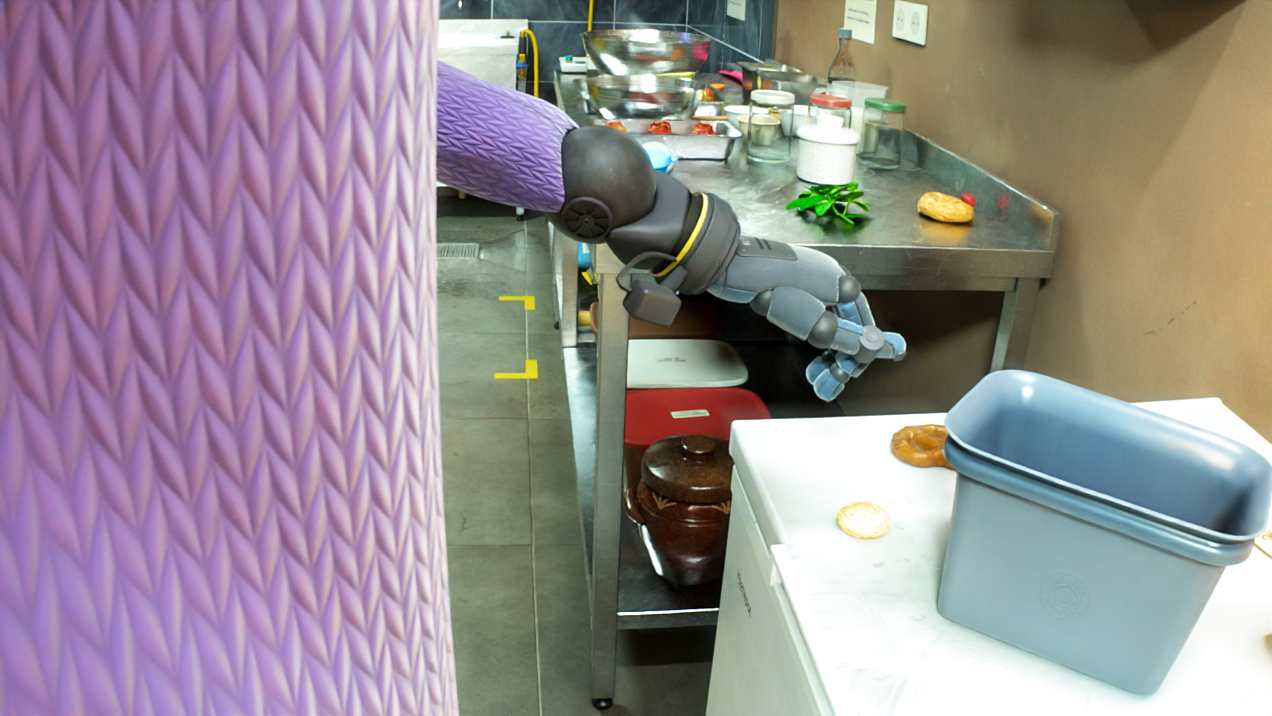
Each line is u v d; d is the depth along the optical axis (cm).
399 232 12.8
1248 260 90.7
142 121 9.0
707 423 187.2
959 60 166.8
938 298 181.4
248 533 11.6
